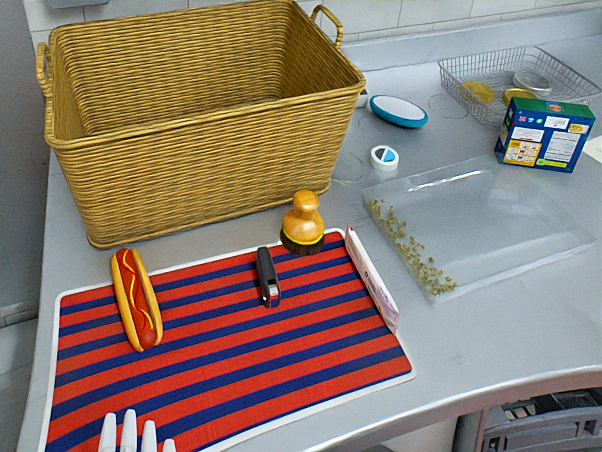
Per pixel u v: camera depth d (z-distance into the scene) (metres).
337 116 0.761
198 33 0.969
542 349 0.651
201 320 0.663
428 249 0.770
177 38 0.959
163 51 0.959
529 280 0.727
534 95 1.094
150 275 0.720
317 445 0.555
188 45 0.971
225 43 0.996
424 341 0.648
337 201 0.851
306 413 0.574
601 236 0.800
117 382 0.597
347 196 0.861
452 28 1.233
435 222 0.816
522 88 1.134
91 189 0.680
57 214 0.815
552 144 0.894
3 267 1.181
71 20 0.951
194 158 0.711
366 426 0.570
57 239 0.773
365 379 0.605
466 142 0.987
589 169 0.927
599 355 0.657
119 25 0.913
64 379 0.600
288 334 0.649
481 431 0.807
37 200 1.119
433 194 0.868
